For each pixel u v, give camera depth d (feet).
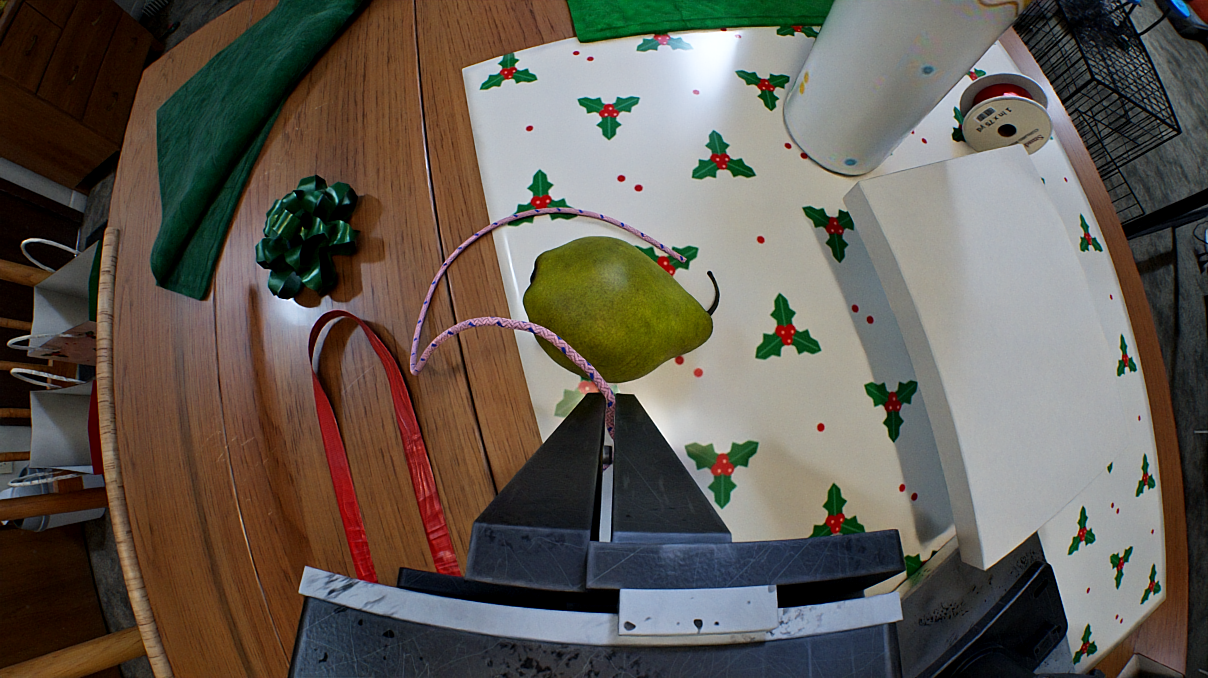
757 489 0.741
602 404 0.476
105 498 1.386
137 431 0.792
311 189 0.784
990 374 0.535
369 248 0.828
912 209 0.574
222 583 0.735
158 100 0.961
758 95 0.852
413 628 0.184
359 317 0.808
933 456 0.735
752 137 0.836
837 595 0.229
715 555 0.198
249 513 0.758
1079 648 0.633
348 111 0.885
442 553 0.741
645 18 0.878
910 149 0.827
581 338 0.596
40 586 2.342
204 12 4.299
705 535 0.220
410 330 0.801
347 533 0.748
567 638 0.187
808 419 0.755
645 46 0.878
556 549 0.215
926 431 0.743
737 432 0.756
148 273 0.855
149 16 4.455
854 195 0.605
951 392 0.534
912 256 0.564
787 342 0.775
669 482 0.285
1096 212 0.799
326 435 0.775
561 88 0.864
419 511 0.752
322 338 0.805
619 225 0.805
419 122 0.868
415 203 0.838
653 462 0.320
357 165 0.859
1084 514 0.689
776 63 0.865
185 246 0.842
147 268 0.858
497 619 0.192
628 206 0.820
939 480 0.727
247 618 0.722
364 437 0.775
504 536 0.219
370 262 0.823
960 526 0.548
